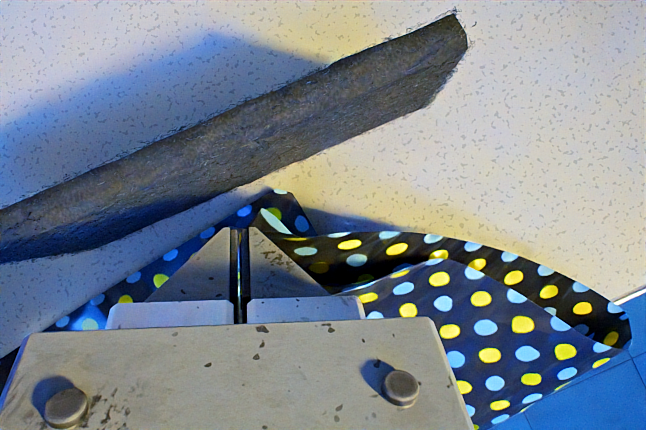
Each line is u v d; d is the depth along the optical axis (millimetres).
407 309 201
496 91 231
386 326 98
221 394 84
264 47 234
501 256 197
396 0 232
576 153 229
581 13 229
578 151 229
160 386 84
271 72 234
